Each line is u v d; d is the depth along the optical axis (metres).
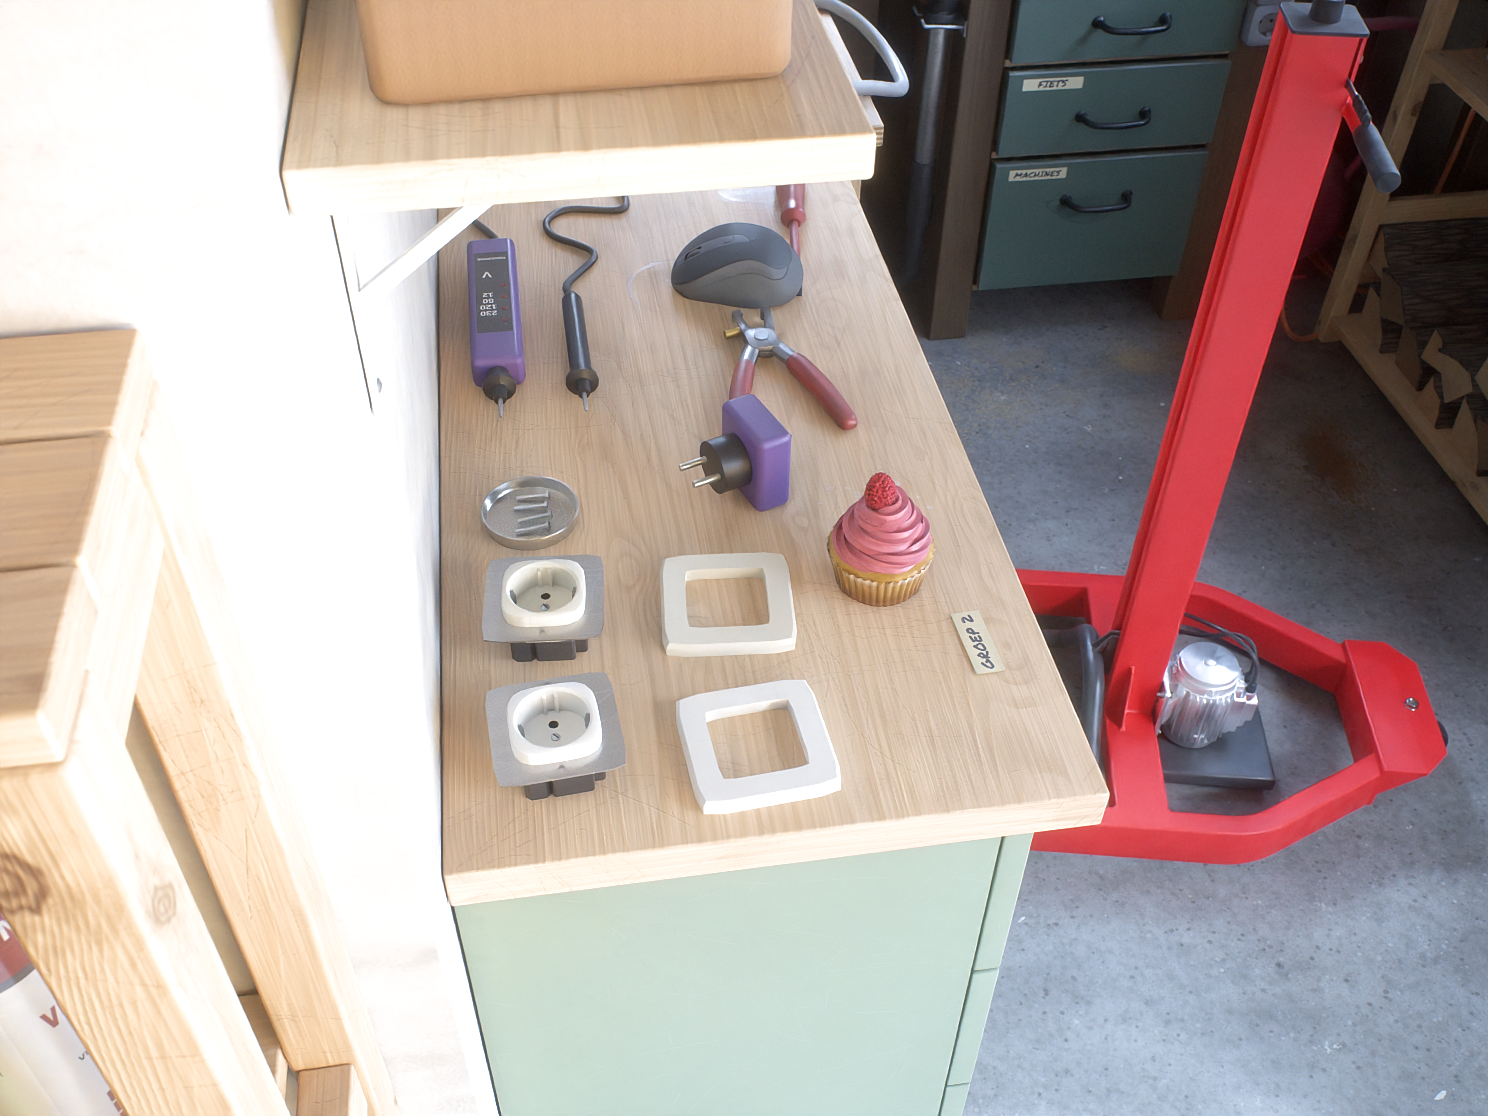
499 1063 0.894
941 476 0.979
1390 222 2.511
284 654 0.546
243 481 0.488
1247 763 1.898
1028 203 2.458
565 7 0.485
